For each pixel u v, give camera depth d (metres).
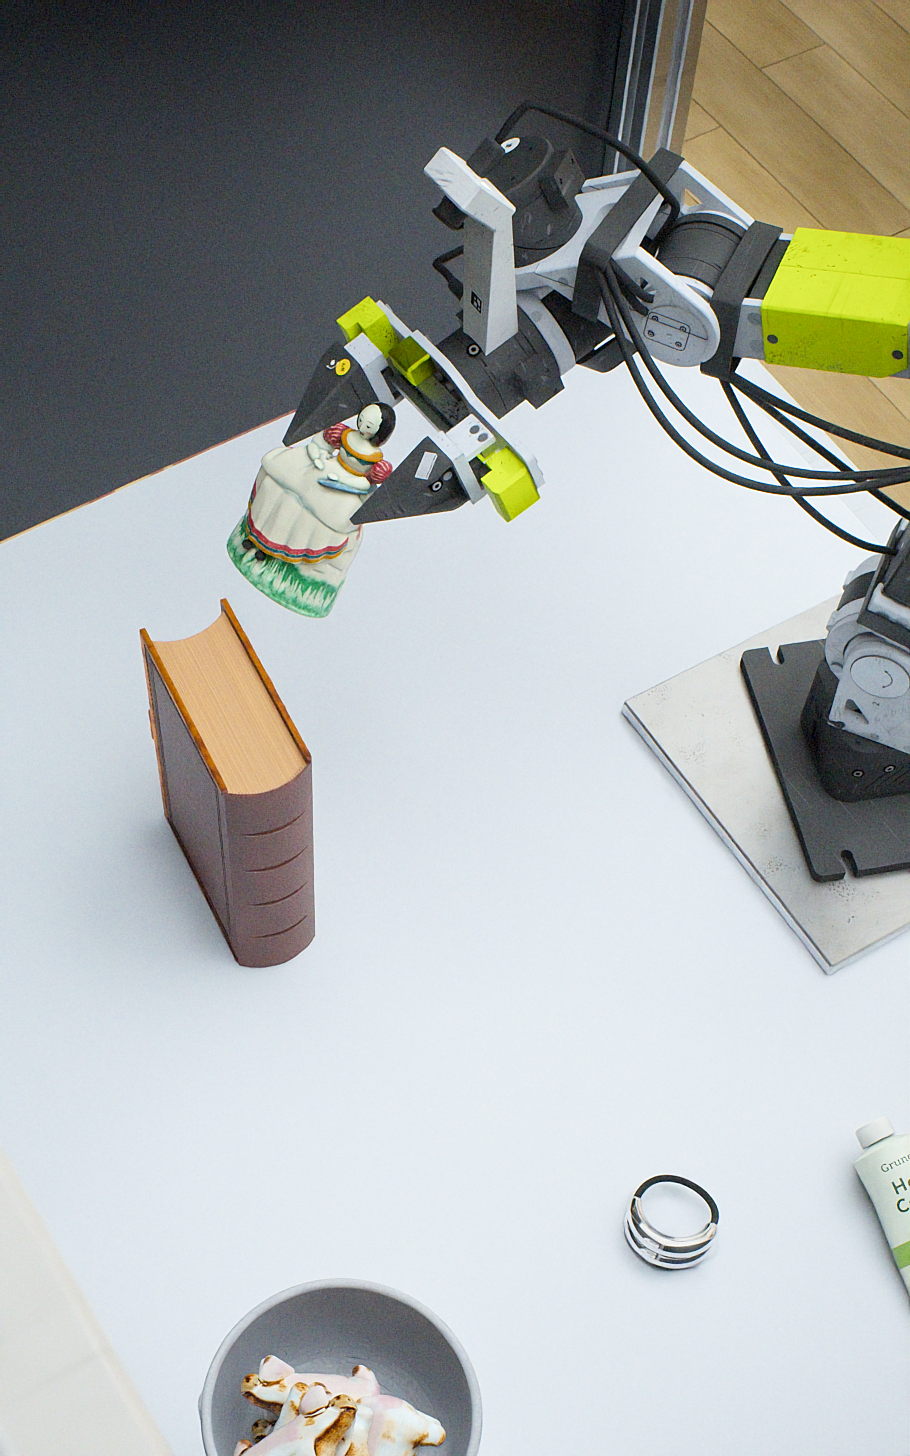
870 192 2.739
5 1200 0.212
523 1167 1.222
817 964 1.280
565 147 1.410
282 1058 1.256
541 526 1.441
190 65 1.182
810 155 2.773
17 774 1.353
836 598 1.394
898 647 1.188
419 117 1.314
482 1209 1.210
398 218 1.383
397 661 1.389
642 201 1.032
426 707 1.372
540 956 1.286
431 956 1.287
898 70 2.857
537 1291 1.186
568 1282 1.189
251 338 1.406
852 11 2.918
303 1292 0.912
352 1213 1.210
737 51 2.876
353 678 1.384
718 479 1.459
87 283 1.283
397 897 1.306
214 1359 0.897
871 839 1.296
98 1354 0.204
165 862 1.320
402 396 1.155
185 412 1.433
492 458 1.084
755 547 1.431
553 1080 1.247
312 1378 0.908
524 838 1.325
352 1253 1.199
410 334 1.132
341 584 1.140
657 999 1.271
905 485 2.500
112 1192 1.218
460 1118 1.237
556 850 1.320
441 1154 1.226
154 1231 1.207
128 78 1.166
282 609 1.411
